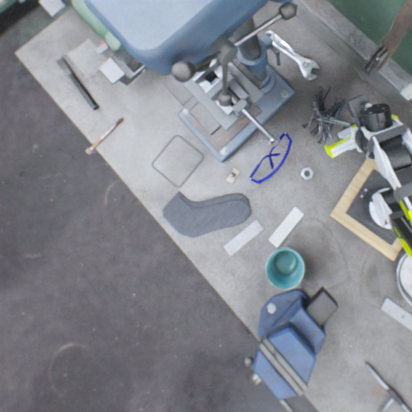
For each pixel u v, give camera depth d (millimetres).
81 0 879
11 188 1811
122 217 1771
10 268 1723
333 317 884
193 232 923
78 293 1693
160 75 1037
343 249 920
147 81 1033
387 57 646
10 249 1743
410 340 870
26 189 1809
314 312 797
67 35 1070
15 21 2027
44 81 1037
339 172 965
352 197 937
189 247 926
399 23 533
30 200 1796
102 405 1585
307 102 1012
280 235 925
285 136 990
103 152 987
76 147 1855
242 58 773
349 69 1033
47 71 1044
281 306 877
